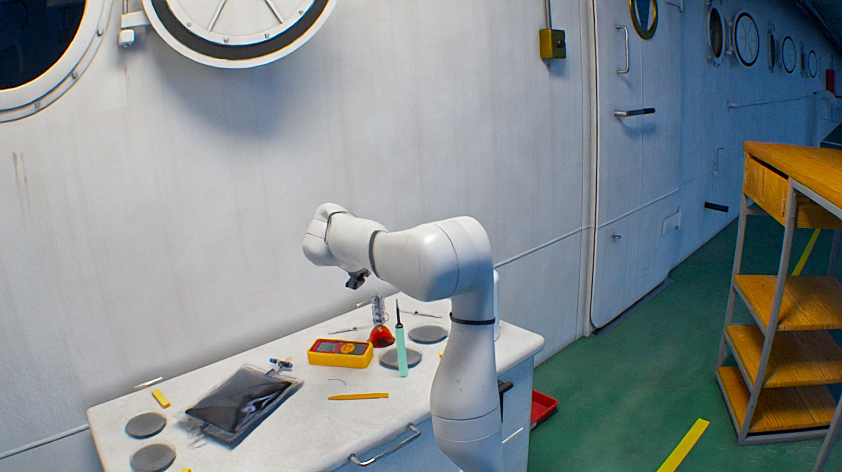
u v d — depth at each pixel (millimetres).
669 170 2731
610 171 2268
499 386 1134
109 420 961
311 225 889
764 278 1777
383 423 990
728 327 1893
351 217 831
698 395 1905
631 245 2552
